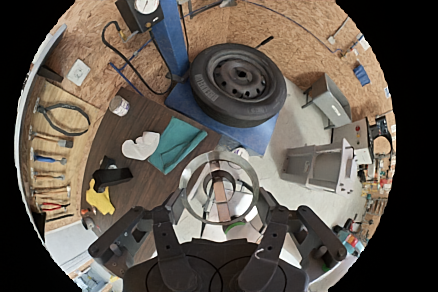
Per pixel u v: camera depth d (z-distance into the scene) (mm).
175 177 408
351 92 564
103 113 455
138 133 436
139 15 180
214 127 717
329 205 1077
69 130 264
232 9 764
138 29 238
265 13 623
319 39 460
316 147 763
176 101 749
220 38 1173
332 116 939
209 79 498
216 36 1052
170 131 428
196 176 407
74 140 308
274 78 493
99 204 370
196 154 417
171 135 425
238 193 575
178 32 419
